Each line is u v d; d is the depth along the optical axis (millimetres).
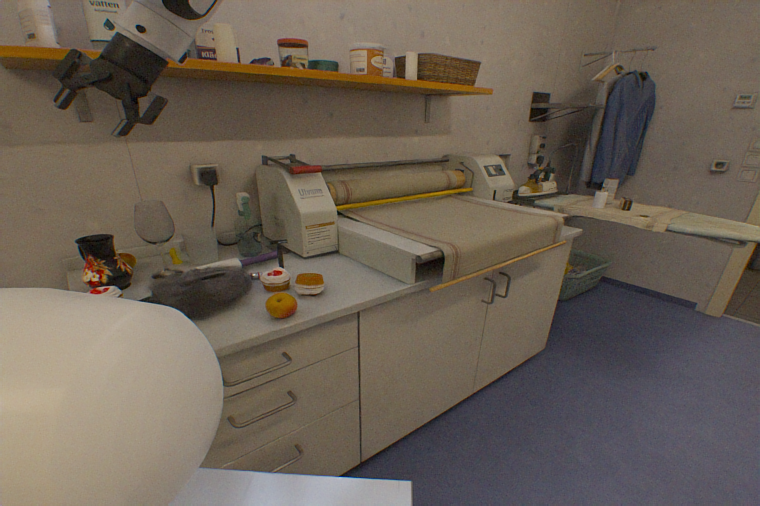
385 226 1100
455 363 1251
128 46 530
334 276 972
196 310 715
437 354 1161
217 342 676
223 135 1109
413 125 1532
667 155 2160
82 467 95
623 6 2113
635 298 2409
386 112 1430
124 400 106
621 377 1648
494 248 1020
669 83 2058
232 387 740
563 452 1264
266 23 1069
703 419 1405
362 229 1070
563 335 1979
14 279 928
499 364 1470
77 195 947
